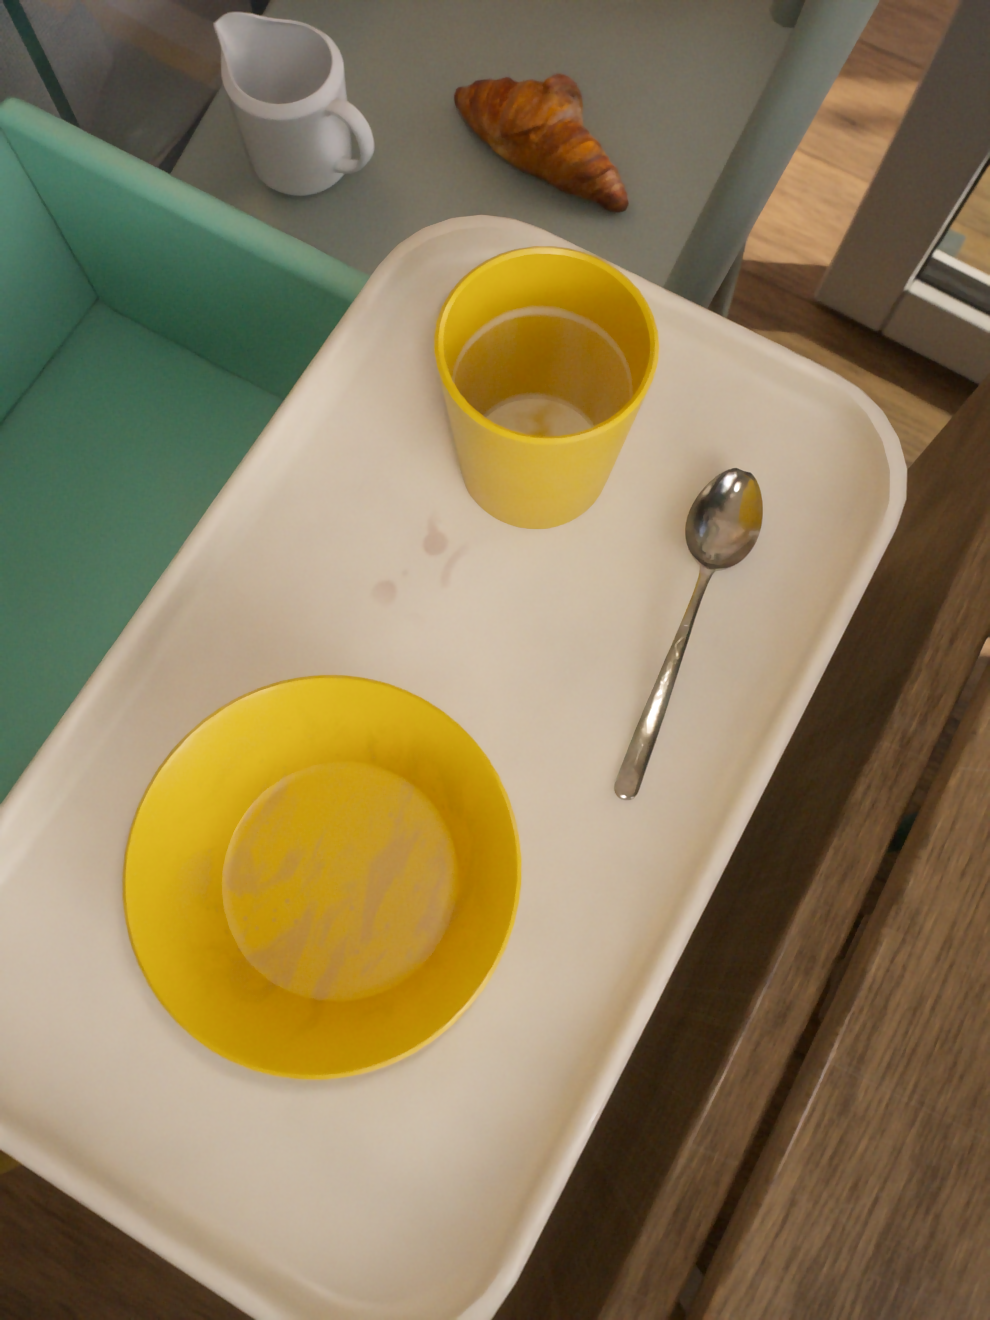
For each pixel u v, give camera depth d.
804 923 0.402
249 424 0.613
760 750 0.390
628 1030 0.361
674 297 0.439
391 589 0.421
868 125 1.384
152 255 0.533
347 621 0.417
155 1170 0.363
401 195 0.814
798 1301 0.346
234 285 0.514
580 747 0.404
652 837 0.395
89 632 0.579
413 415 0.441
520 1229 0.345
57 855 0.392
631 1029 0.361
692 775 0.401
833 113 1.389
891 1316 0.345
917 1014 0.371
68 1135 0.365
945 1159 0.358
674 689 0.410
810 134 1.379
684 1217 0.374
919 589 0.498
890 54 1.415
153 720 0.406
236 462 0.607
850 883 0.406
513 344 0.404
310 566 0.423
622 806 0.398
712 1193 0.377
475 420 0.343
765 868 0.498
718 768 0.402
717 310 1.224
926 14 1.434
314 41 0.757
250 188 0.815
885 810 0.414
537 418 0.437
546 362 0.416
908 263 1.166
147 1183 0.361
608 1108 0.558
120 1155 0.364
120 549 0.592
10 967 0.381
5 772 0.557
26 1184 1.037
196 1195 0.361
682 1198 0.376
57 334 0.614
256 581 0.421
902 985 0.373
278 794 0.394
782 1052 0.390
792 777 0.555
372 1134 0.367
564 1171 0.349
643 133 0.832
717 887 0.596
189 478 0.604
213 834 0.381
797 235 1.337
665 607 0.419
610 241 0.805
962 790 0.392
